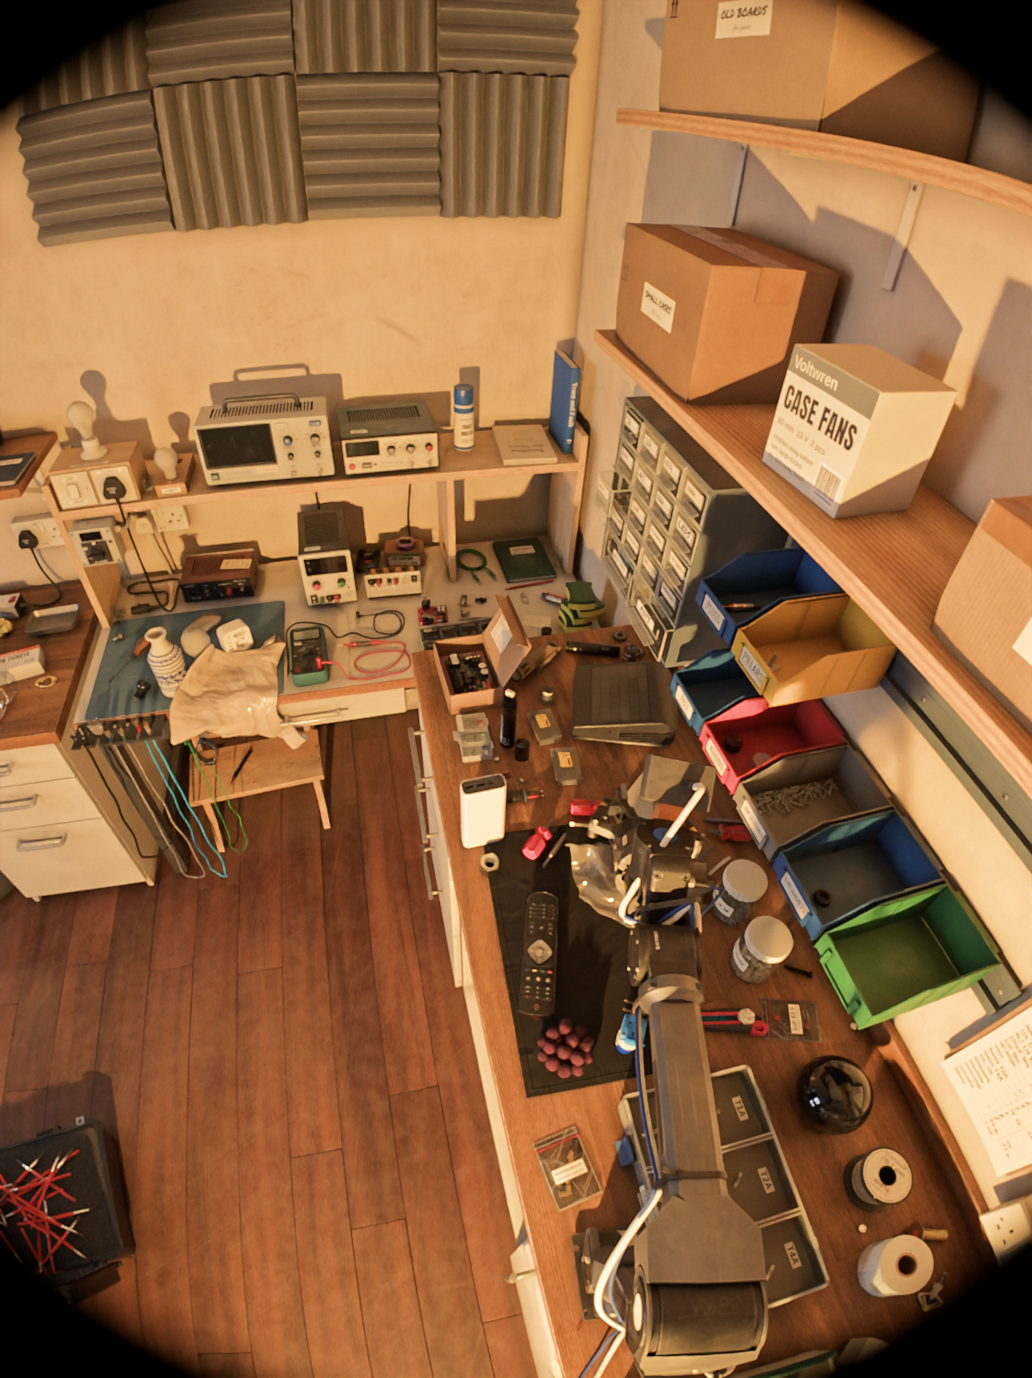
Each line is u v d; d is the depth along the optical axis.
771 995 0.948
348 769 2.348
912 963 0.746
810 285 0.759
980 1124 0.690
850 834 0.833
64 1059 1.598
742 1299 0.373
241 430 1.483
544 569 1.973
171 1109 1.540
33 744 1.470
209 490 1.561
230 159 1.282
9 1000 1.692
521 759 1.246
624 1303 0.495
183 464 1.595
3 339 1.406
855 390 0.582
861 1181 0.725
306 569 1.731
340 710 1.669
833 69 0.482
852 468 0.607
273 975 1.813
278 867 2.059
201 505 1.831
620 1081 0.860
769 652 0.871
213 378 1.608
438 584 1.922
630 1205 0.752
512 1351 1.218
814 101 0.513
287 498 1.881
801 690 0.795
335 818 2.199
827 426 0.627
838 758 0.914
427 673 1.418
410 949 1.888
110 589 1.767
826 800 0.919
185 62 1.124
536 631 1.784
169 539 1.876
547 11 1.194
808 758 0.892
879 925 0.776
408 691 2.504
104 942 1.843
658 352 0.894
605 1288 0.555
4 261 1.295
